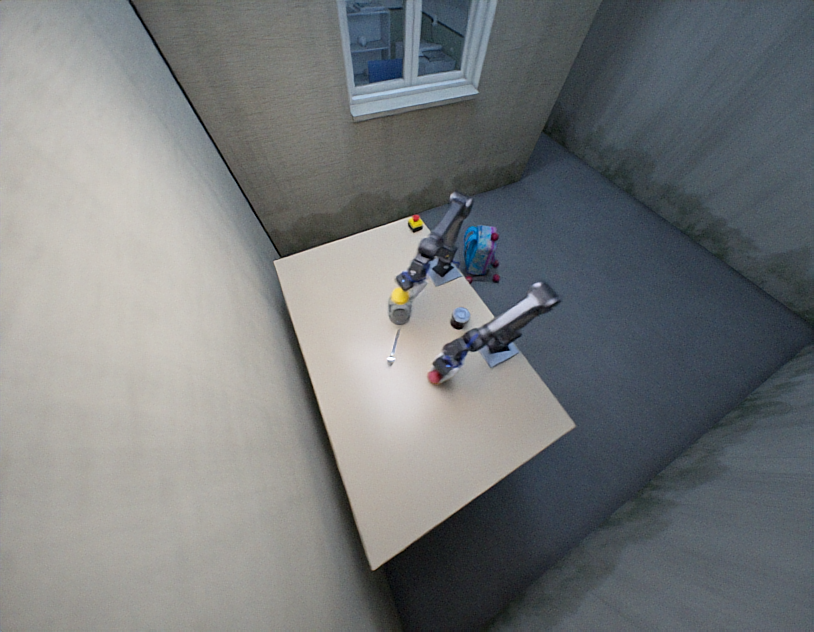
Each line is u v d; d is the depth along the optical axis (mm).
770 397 1785
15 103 348
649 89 2689
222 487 439
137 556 274
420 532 824
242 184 1796
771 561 892
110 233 423
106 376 320
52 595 205
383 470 904
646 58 2625
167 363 430
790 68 1961
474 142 2429
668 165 2773
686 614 882
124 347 362
